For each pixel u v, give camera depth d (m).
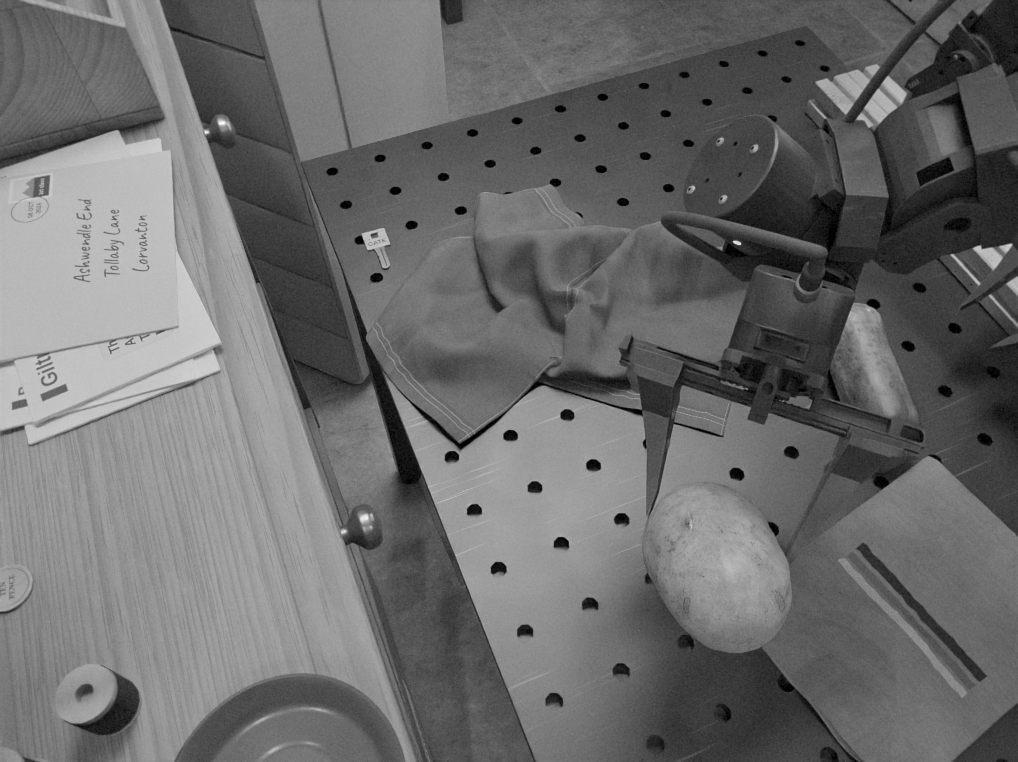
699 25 2.163
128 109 0.587
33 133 0.573
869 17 2.187
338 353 1.452
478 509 0.656
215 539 0.428
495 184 0.842
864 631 0.591
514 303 0.726
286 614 0.407
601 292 0.728
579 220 0.798
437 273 0.753
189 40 0.962
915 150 0.407
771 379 0.436
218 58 0.964
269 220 1.201
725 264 0.470
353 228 0.808
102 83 0.565
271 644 0.399
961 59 0.700
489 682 1.255
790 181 0.411
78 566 0.419
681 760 0.548
